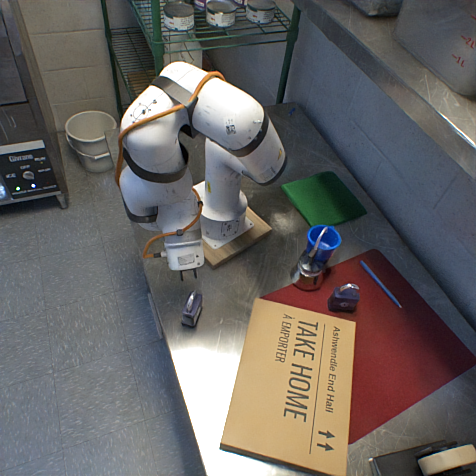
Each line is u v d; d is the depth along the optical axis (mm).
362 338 852
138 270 1961
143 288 1902
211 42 2064
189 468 1462
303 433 694
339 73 1151
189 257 788
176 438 1519
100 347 1710
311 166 1182
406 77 582
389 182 1063
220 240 956
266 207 1067
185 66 586
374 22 685
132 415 1556
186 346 814
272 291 909
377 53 619
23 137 1719
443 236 935
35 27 2057
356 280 942
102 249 2019
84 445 1480
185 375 778
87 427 1517
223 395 760
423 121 561
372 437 736
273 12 1216
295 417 709
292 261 965
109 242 2049
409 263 991
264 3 1221
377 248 1011
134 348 1720
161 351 1721
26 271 1907
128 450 1481
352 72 1097
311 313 836
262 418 705
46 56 2181
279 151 689
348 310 882
